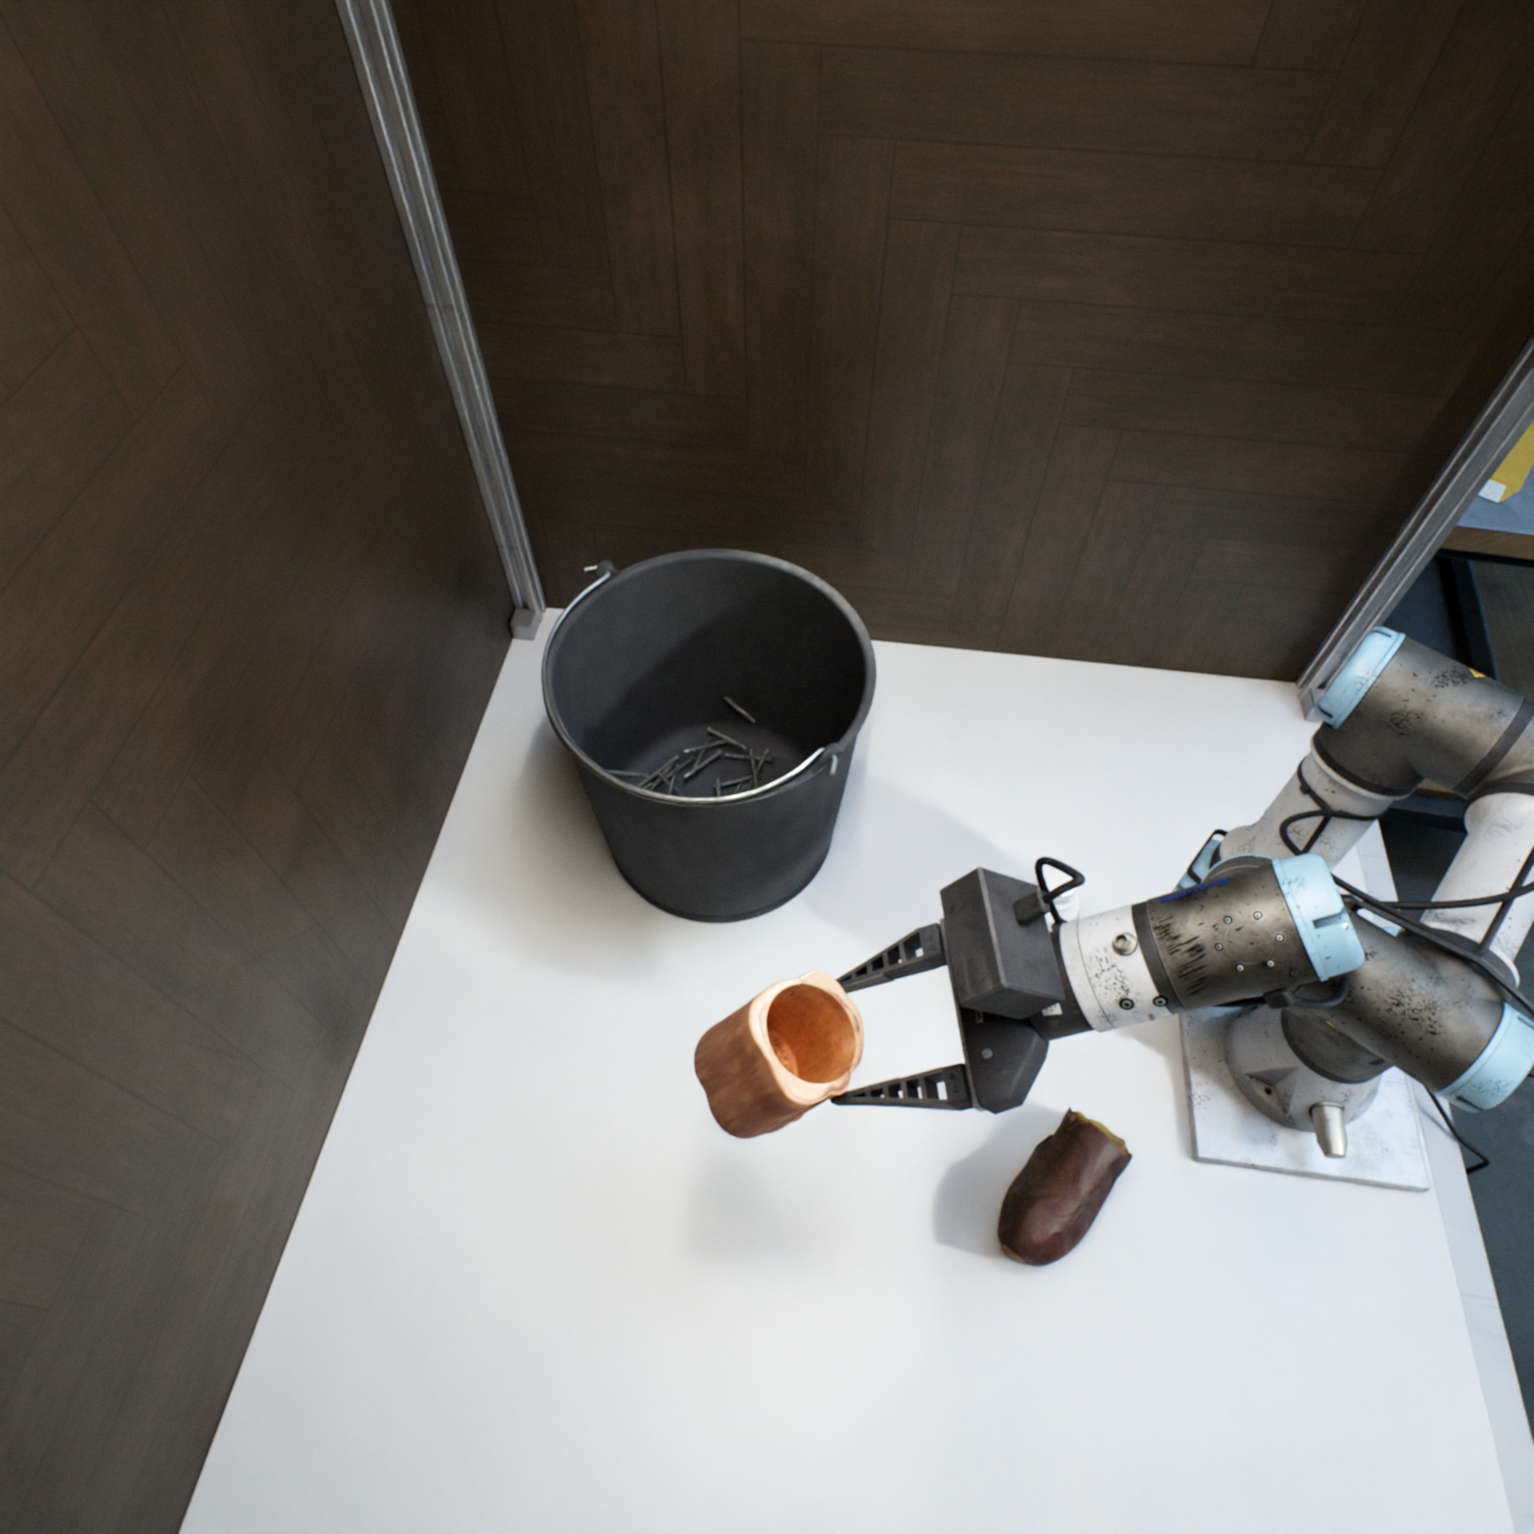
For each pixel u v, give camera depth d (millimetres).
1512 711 637
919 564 1142
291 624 766
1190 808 1112
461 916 1040
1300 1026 843
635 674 1049
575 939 1025
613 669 1016
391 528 909
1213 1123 905
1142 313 868
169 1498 734
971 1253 856
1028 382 937
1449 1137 912
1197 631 1168
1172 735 1170
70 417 536
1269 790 1125
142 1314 680
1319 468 969
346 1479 768
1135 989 528
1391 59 697
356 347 815
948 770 1143
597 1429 786
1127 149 766
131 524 589
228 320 655
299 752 798
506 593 1221
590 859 1078
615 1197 883
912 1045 960
